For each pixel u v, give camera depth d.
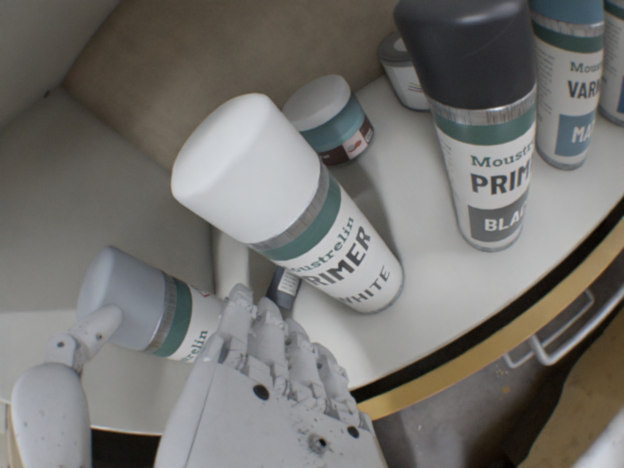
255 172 0.083
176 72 0.267
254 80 0.307
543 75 0.113
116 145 0.278
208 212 0.091
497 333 0.155
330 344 0.204
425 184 0.226
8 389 0.065
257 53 0.282
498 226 0.138
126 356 0.165
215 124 0.093
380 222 0.234
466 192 0.129
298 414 0.073
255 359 0.090
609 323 0.306
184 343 0.135
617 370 0.177
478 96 0.074
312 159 0.104
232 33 0.255
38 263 0.131
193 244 0.327
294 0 0.243
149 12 0.201
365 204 0.252
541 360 0.158
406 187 0.235
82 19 0.133
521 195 0.117
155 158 0.339
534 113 0.079
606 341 0.266
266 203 0.092
